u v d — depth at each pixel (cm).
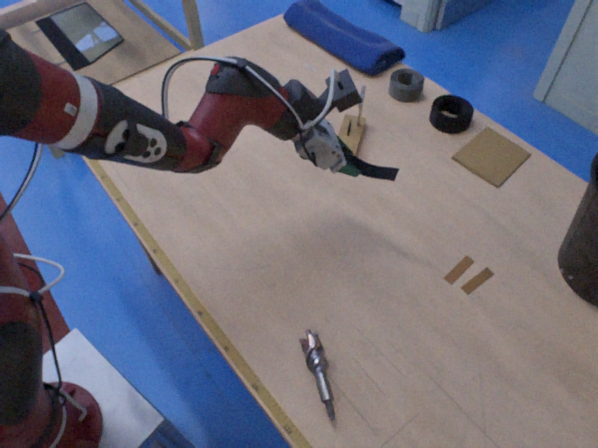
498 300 97.0
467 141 126.1
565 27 234.5
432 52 298.5
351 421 82.8
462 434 81.0
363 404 84.6
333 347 91.4
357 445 80.2
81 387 89.6
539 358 89.1
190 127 73.5
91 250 207.5
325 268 102.3
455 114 132.3
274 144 125.7
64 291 194.9
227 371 174.1
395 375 87.8
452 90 274.4
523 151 122.6
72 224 216.5
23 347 60.0
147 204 113.7
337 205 112.9
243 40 156.8
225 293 98.8
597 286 90.5
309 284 99.9
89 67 250.5
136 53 257.6
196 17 244.2
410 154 123.1
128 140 55.2
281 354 90.6
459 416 82.9
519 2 340.1
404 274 101.1
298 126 77.9
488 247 105.1
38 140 47.7
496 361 89.0
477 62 292.0
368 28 316.2
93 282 197.5
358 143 121.5
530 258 103.2
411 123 130.5
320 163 87.6
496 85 277.6
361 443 80.4
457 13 315.7
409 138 126.8
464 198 113.9
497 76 283.1
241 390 169.7
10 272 66.6
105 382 91.2
